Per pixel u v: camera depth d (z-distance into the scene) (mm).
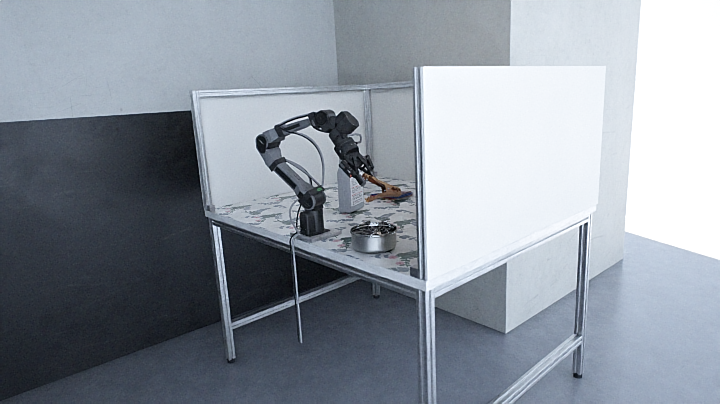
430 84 1197
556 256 2896
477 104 1343
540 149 1621
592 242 3218
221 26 2716
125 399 2213
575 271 3102
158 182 2600
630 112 3353
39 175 2238
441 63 2614
